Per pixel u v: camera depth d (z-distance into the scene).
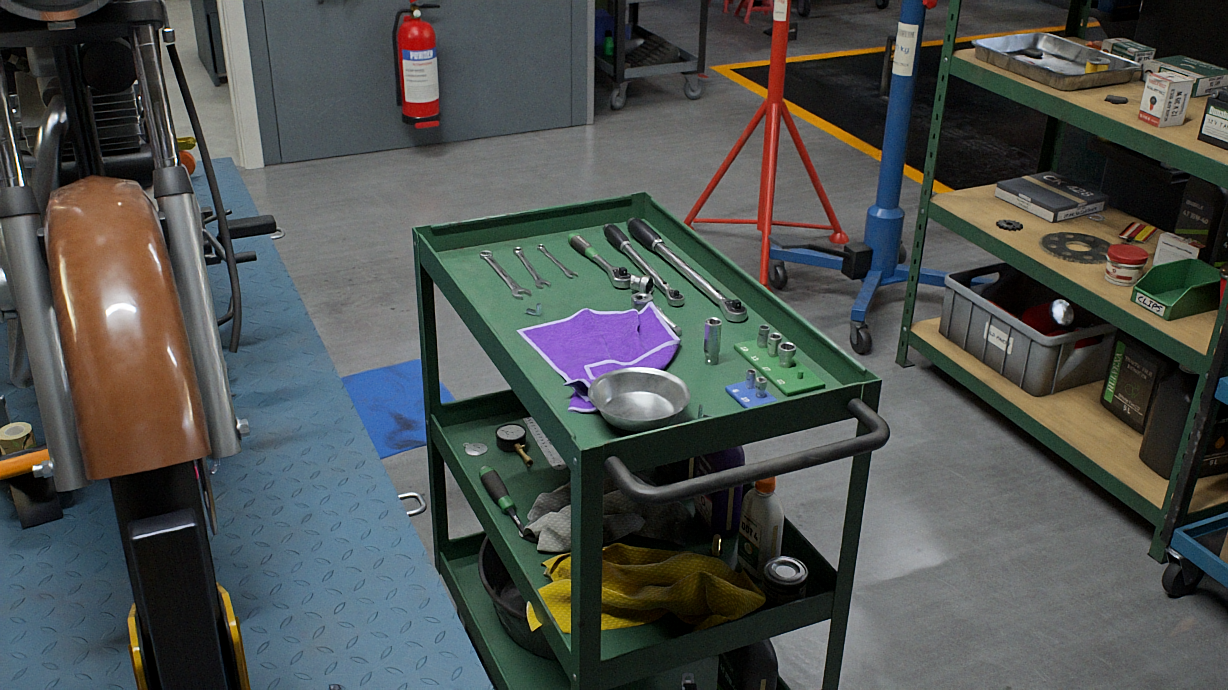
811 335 1.677
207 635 1.189
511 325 1.763
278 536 1.770
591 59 5.039
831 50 6.282
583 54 5.016
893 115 3.414
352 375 3.280
